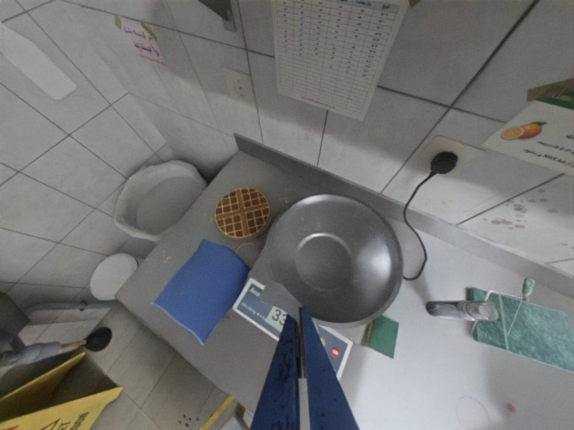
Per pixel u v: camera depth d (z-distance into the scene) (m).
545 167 0.306
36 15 0.572
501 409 0.402
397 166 0.450
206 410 1.057
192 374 1.130
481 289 0.488
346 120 0.421
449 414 0.402
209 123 0.721
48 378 0.988
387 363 0.444
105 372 1.147
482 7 0.217
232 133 0.695
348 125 0.429
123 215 0.832
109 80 0.786
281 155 0.633
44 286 0.903
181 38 0.469
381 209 0.593
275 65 0.402
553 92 0.238
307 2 0.291
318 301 0.386
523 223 0.402
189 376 1.126
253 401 0.423
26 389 0.881
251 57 0.415
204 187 0.868
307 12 0.301
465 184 0.399
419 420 0.400
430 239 0.568
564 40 0.206
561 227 0.368
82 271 1.028
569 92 0.232
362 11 0.269
